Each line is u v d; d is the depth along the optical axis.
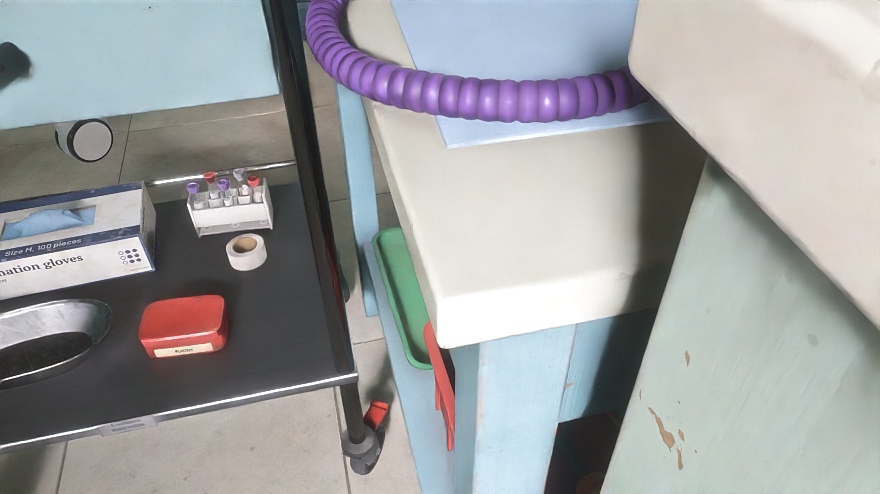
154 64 0.492
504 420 0.270
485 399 0.256
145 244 0.869
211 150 1.559
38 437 0.709
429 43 0.300
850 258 0.064
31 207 0.895
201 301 0.807
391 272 0.990
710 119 0.082
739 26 0.074
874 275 0.062
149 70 0.494
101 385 0.758
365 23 0.322
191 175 0.977
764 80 0.072
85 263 0.857
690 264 0.119
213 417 1.015
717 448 0.120
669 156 0.236
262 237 0.947
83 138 1.474
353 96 0.869
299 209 0.994
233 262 0.889
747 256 0.102
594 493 0.680
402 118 0.257
